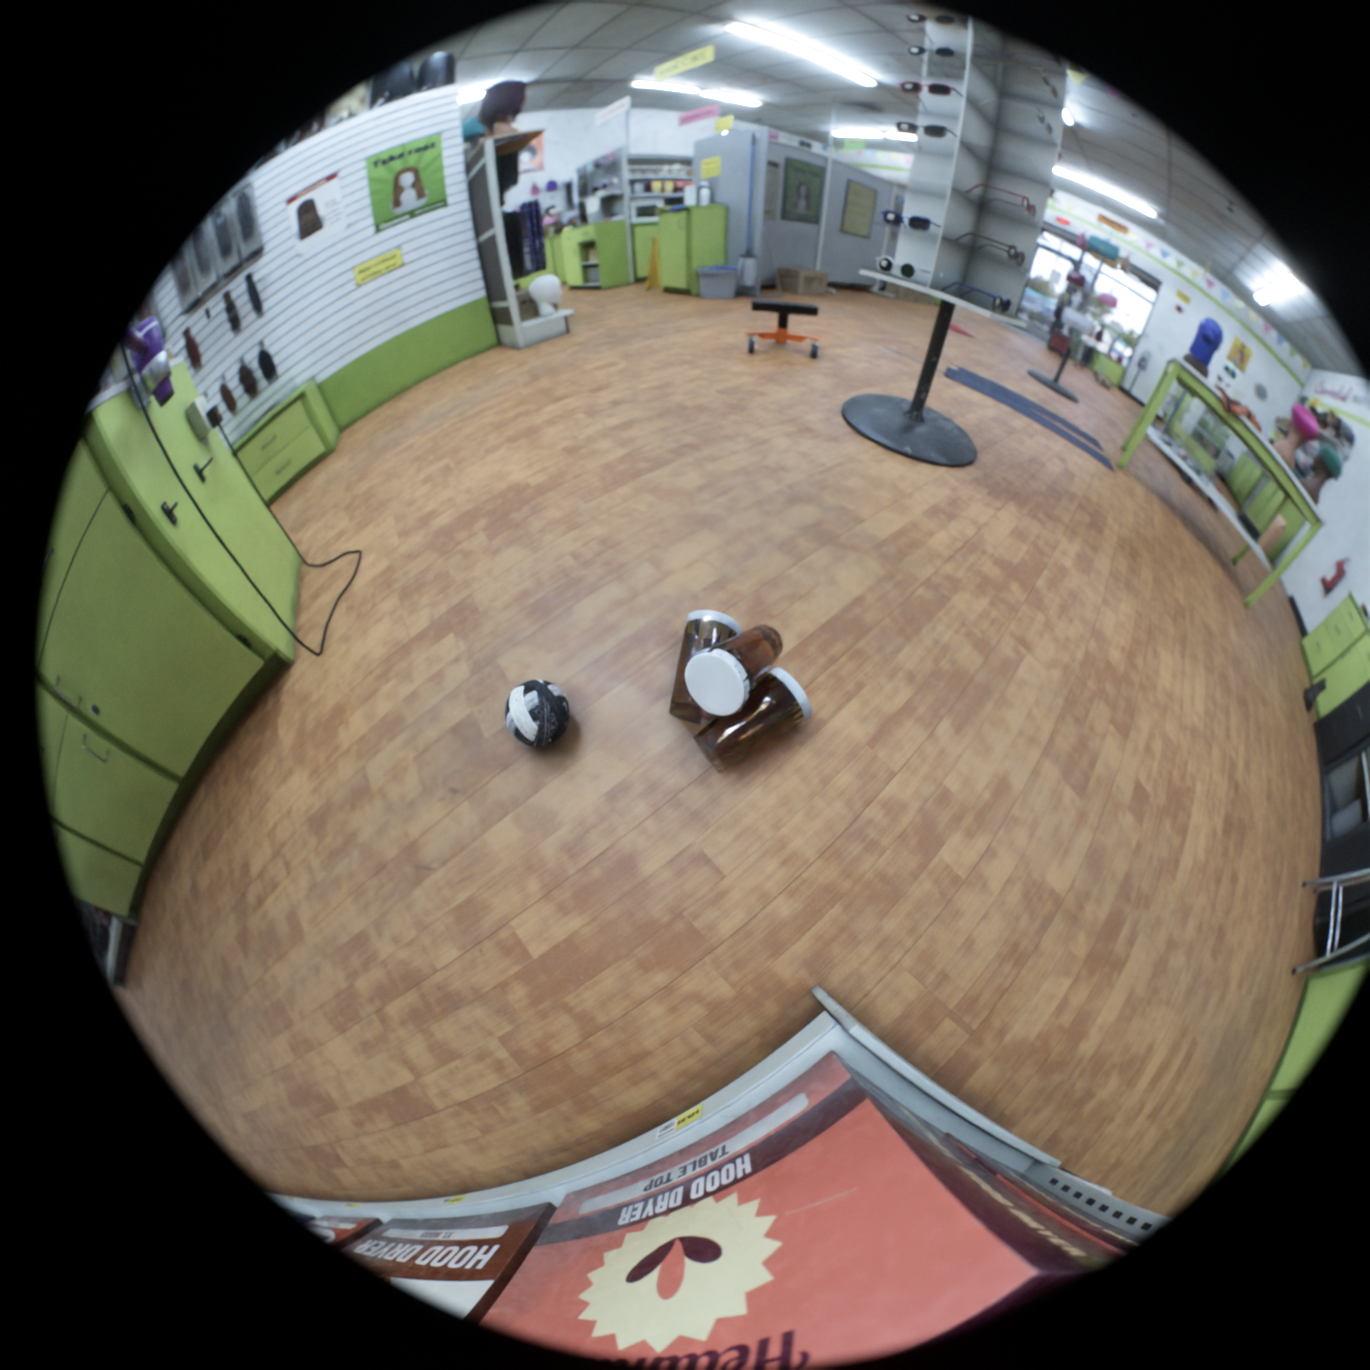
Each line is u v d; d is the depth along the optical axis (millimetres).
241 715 515
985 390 1476
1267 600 1085
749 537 777
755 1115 214
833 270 2755
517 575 719
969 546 810
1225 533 1408
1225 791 495
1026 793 534
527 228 1032
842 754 567
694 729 579
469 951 397
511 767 536
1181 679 663
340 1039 249
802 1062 256
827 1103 185
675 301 2186
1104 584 804
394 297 1012
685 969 418
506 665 620
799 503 840
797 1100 209
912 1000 391
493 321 1651
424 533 797
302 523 899
